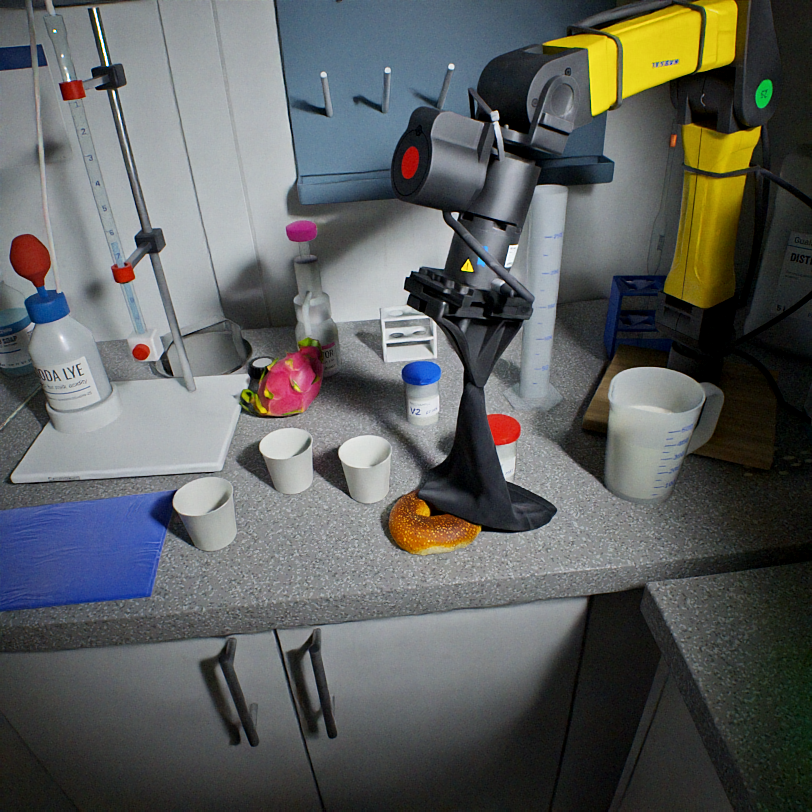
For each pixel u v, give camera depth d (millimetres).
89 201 1024
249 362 987
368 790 925
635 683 830
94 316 1135
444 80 889
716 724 494
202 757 836
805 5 952
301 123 980
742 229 1156
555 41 521
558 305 1143
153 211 1044
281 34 909
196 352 1041
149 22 890
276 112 979
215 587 637
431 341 1019
